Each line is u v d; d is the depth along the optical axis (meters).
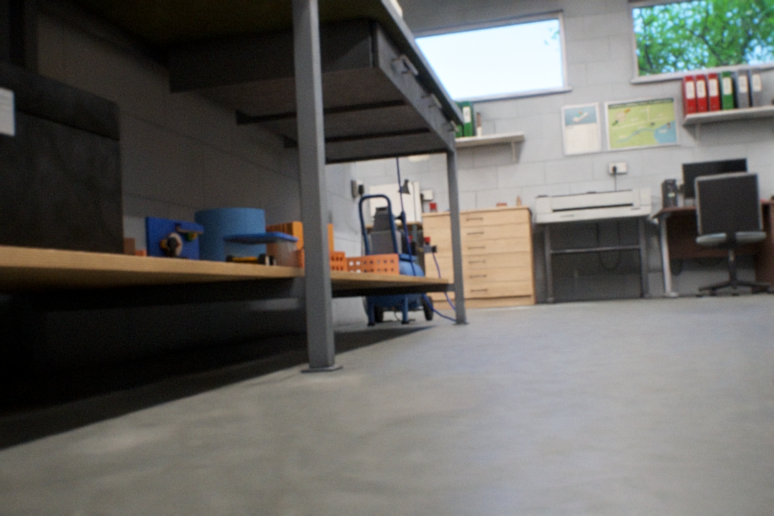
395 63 2.133
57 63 1.763
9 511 0.503
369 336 2.577
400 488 0.507
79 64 1.844
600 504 0.444
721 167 6.456
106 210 1.040
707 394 0.849
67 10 1.715
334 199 3.796
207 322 2.400
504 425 0.723
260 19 1.908
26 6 1.572
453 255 3.156
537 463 0.558
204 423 0.840
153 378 1.432
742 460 0.532
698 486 0.471
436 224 6.549
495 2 7.237
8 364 1.550
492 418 0.767
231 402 1.010
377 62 1.945
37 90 0.925
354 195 4.102
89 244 1.000
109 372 1.636
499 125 7.184
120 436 0.783
